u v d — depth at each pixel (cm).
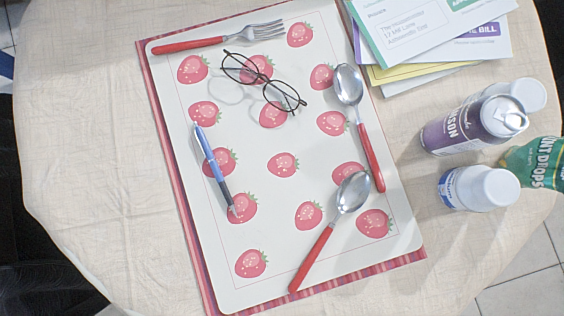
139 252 41.5
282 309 40.9
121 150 43.2
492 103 31.3
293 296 40.9
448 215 42.8
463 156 43.9
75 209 41.9
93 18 45.2
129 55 44.9
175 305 40.7
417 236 41.7
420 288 41.4
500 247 41.5
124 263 41.3
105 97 44.1
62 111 43.7
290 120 43.4
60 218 41.5
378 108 44.6
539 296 116.6
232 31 44.8
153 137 43.5
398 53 43.4
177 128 42.9
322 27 45.2
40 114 43.5
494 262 41.3
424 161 43.8
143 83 44.4
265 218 41.6
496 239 41.7
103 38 45.1
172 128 42.9
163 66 44.0
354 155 42.9
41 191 41.8
